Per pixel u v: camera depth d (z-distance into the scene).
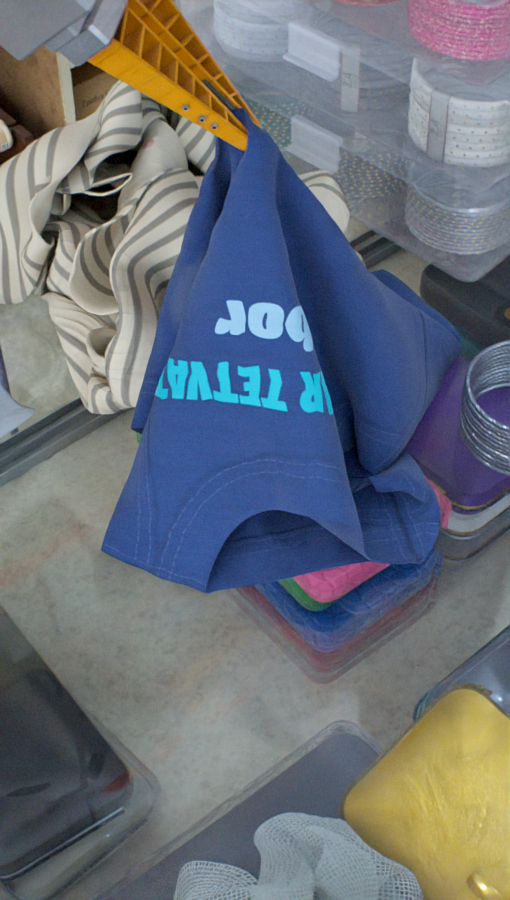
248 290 0.549
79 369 0.672
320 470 0.566
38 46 0.470
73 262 0.628
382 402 0.610
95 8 0.472
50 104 2.019
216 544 0.595
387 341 0.599
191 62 0.513
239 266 0.546
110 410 0.650
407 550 0.606
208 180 0.552
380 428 0.616
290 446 0.566
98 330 0.660
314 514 0.570
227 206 0.540
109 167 0.739
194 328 0.566
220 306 0.556
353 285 0.582
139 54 0.487
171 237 0.632
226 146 0.544
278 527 0.618
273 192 0.539
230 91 0.530
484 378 0.662
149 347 0.623
